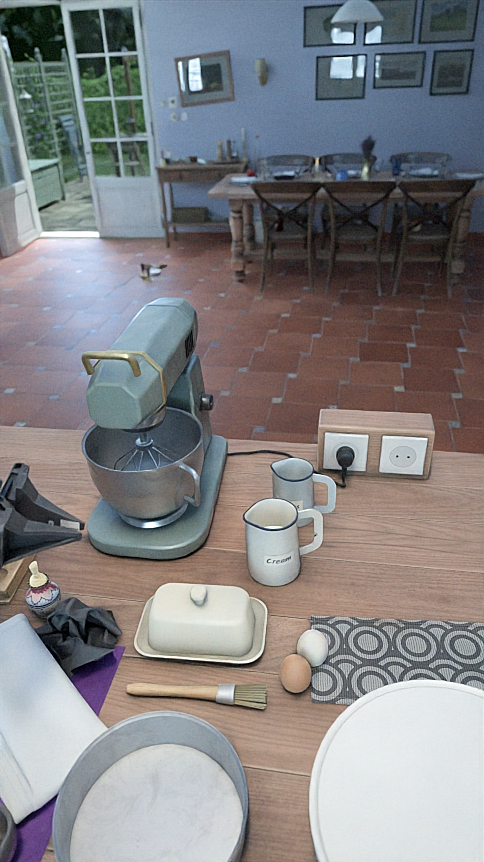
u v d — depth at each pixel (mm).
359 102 5580
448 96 5438
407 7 5139
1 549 584
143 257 5979
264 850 638
